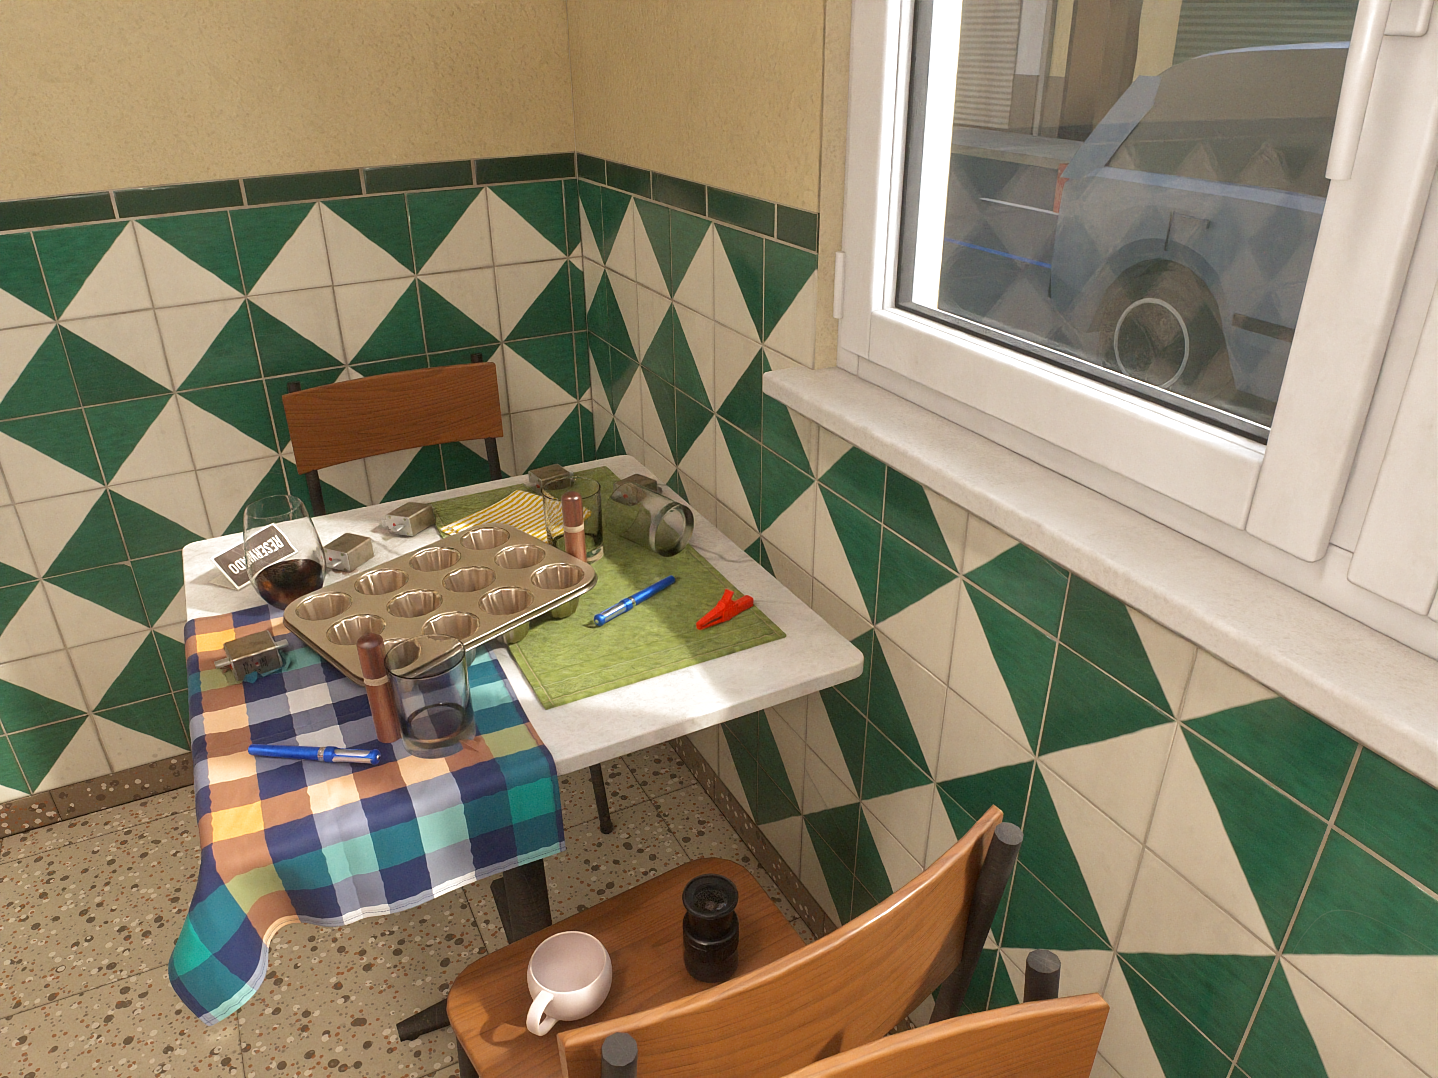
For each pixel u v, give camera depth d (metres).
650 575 1.290
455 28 1.682
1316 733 0.745
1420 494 0.648
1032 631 1.016
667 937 1.131
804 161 1.195
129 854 1.849
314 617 1.155
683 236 1.536
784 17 1.162
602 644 1.146
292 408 1.703
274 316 1.738
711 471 1.638
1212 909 0.876
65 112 1.472
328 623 1.099
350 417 1.776
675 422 1.728
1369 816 0.718
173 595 1.854
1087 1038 0.629
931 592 1.161
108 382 1.655
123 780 1.954
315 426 1.742
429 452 1.978
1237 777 0.821
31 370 1.592
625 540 1.378
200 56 1.525
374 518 1.457
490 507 1.462
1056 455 0.978
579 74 1.767
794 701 1.551
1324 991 0.785
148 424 1.712
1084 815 1.005
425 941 1.674
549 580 1.212
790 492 1.412
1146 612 0.796
